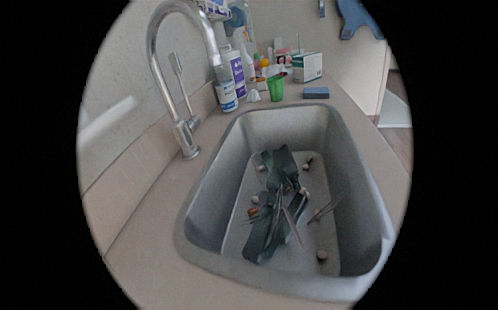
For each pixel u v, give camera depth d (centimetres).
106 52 19.9
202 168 30.2
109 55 20.6
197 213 24.0
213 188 29.4
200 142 39.5
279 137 46.5
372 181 16.5
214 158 31.0
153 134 30.9
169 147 35.7
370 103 133.4
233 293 12.6
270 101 48.7
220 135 39.3
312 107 38.1
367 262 12.6
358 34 103.0
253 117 45.7
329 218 28.2
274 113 42.8
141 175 27.6
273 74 75.3
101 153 20.6
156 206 24.8
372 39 99.6
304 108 39.0
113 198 21.2
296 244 26.6
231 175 37.6
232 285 13.2
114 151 23.2
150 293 13.3
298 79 57.3
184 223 20.4
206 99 52.8
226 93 46.5
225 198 33.8
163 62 34.7
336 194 27.9
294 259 24.6
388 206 13.6
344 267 19.0
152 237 19.7
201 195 25.5
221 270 14.3
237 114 47.4
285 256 25.5
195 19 17.1
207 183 27.6
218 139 37.9
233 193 38.0
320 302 10.0
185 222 20.7
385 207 13.3
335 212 27.5
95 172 19.3
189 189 26.2
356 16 88.9
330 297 9.7
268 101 49.2
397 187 14.6
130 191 24.8
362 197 17.0
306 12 109.5
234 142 40.7
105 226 19.0
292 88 53.9
